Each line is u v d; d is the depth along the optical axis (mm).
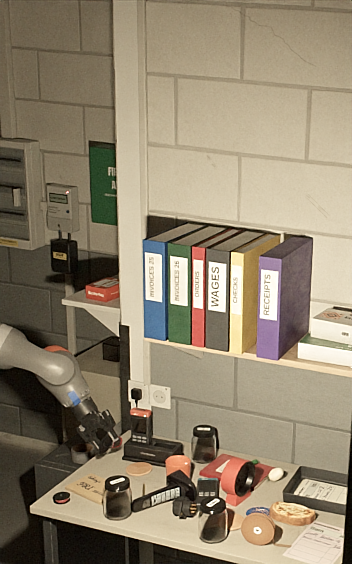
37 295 4208
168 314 2637
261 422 2999
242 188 2759
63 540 3440
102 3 3659
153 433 3150
